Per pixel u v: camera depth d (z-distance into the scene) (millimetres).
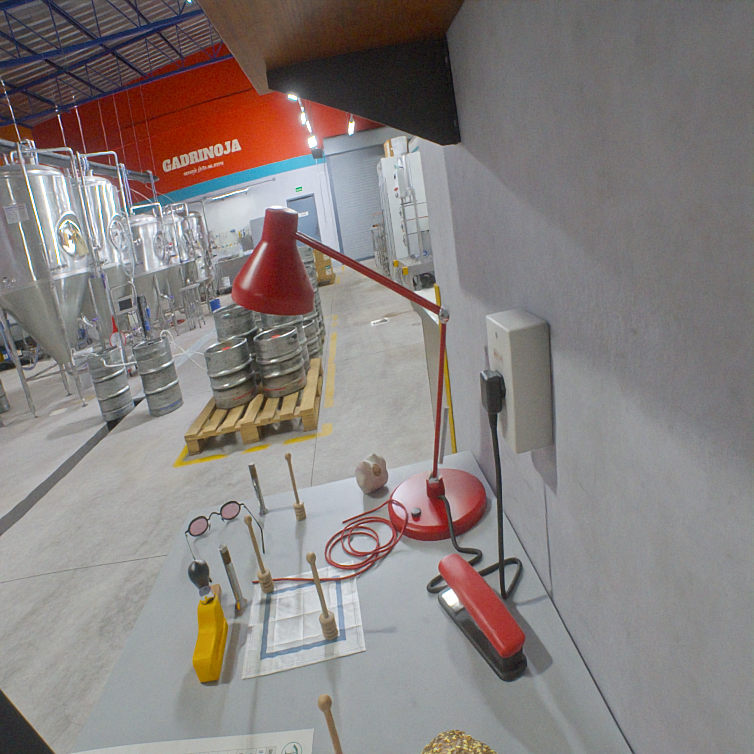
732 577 211
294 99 5661
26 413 5313
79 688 1384
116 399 4222
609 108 260
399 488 768
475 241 633
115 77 11776
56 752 1195
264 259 635
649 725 309
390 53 585
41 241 4392
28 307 4578
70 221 4909
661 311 247
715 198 190
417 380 3603
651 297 255
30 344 10405
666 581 272
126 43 10146
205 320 9440
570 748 347
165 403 4053
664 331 247
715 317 203
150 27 7970
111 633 1607
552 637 456
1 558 2230
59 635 1629
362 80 591
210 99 12827
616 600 347
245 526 779
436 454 695
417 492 741
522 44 361
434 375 1462
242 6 388
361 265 658
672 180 217
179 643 544
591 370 351
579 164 313
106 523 2410
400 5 461
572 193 333
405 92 600
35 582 1980
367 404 3354
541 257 416
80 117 12520
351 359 4502
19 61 7880
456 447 1052
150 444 3444
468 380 822
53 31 8857
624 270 281
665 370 252
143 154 13007
